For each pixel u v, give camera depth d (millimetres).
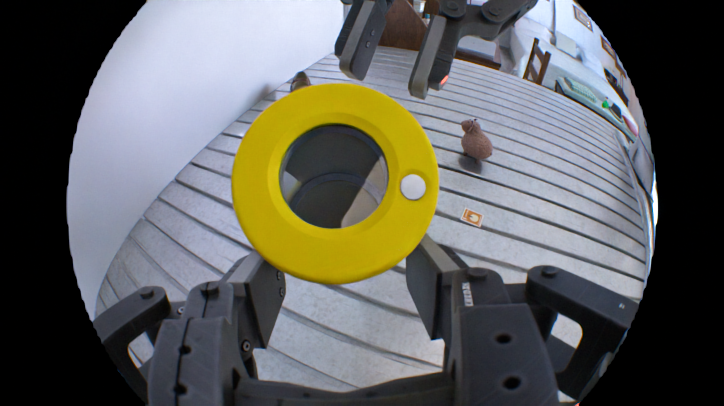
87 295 238
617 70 2249
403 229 74
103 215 321
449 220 414
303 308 327
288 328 309
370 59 125
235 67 562
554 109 692
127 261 356
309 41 794
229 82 565
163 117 423
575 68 2091
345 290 350
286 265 70
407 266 103
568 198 438
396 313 333
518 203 433
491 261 370
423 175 78
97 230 305
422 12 1522
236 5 461
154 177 445
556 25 2705
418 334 302
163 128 433
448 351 61
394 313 323
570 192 449
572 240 374
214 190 469
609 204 424
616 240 359
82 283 224
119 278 329
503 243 381
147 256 382
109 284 315
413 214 75
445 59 103
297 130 78
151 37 294
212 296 54
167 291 329
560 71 1919
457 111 636
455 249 384
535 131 590
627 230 370
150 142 411
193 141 526
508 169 501
